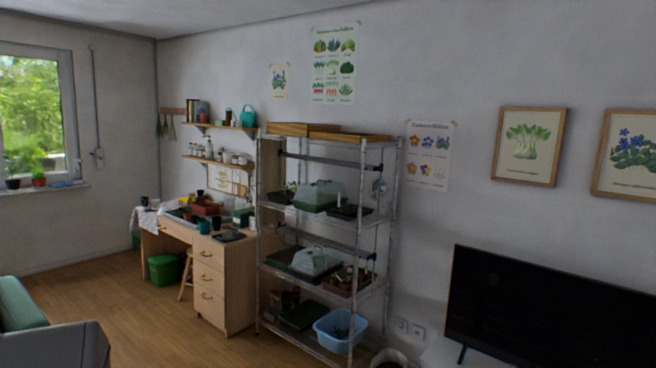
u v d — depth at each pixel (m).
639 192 1.582
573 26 1.677
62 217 3.651
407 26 2.188
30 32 3.242
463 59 2.003
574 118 1.714
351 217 2.123
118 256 4.025
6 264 3.355
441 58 2.079
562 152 1.759
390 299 2.486
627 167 1.597
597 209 1.697
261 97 3.086
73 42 3.504
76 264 3.777
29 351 1.310
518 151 1.865
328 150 2.685
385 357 2.249
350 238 2.647
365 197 2.522
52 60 3.415
